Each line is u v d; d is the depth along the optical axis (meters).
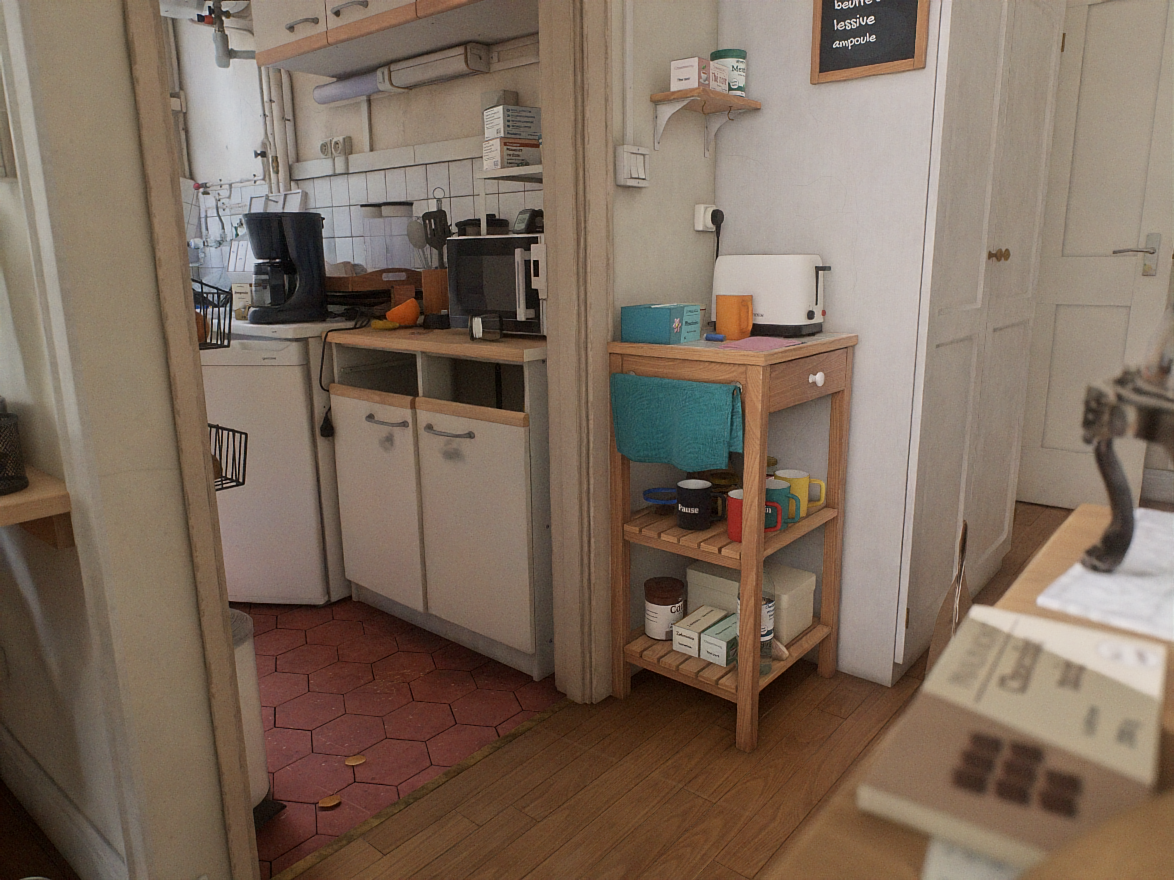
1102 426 0.439
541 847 1.470
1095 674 0.350
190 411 1.118
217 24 3.029
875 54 1.746
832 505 1.946
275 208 2.925
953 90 1.720
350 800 1.605
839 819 0.278
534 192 2.394
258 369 2.326
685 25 1.885
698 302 2.075
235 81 3.342
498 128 2.093
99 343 1.036
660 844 1.474
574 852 1.457
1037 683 0.344
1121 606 0.431
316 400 2.376
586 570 1.863
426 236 2.417
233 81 3.352
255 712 1.534
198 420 1.128
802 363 1.689
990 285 2.119
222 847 1.256
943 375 1.930
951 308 1.918
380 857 1.451
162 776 1.170
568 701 1.946
